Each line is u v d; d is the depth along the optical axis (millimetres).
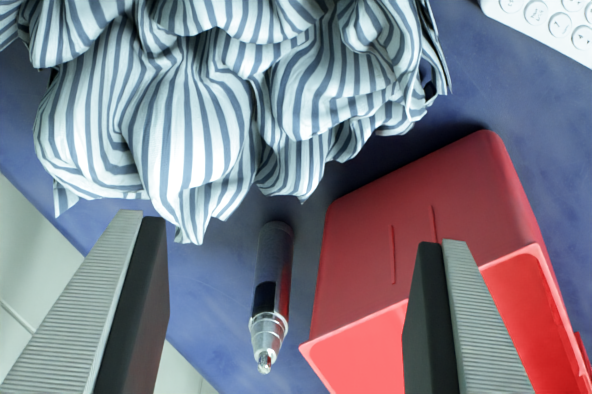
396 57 360
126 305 57
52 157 406
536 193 524
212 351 669
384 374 562
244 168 501
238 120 449
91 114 408
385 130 469
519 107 481
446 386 53
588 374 482
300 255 590
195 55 432
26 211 873
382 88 427
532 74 463
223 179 486
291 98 432
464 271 59
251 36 391
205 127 431
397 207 487
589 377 480
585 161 499
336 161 531
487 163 457
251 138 507
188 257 604
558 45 435
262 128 461
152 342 63
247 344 659
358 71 425
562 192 519
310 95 431
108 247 61
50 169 422
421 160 505
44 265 868
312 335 458
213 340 660
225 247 593
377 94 436
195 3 362
